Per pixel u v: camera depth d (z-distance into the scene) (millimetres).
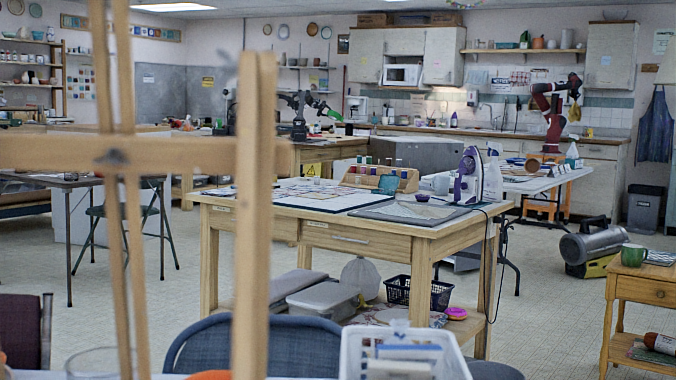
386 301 3204
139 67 9571
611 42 6791
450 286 3121
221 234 5803
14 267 4517
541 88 6598
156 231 5616
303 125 5311
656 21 6849
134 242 728
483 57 7852
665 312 4079
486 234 2719
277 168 695
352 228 2507
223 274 4543
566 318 3893
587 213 6844
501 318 3847
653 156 6928
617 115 7135
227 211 2830
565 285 4599
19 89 8059
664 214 7002
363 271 3165
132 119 668
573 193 6897
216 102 10099
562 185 6947
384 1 7444
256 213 675
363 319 2792
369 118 8725
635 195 6781
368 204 2760
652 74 6921
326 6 8058
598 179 6752
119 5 619
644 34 6921
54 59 8362
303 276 3278
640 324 3836
